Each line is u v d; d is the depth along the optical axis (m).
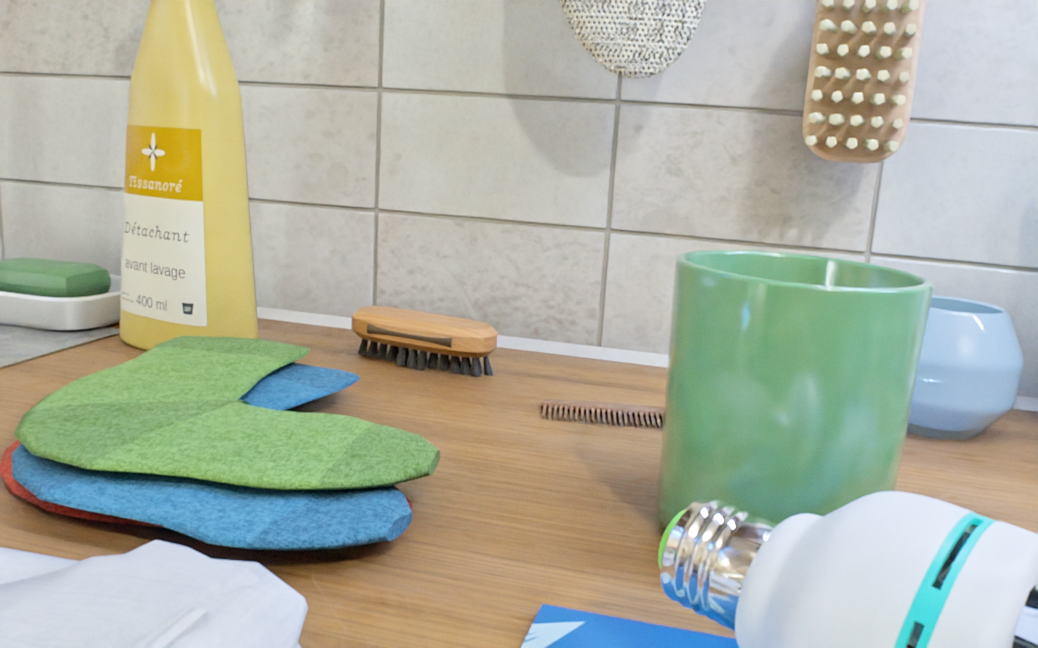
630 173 0.518
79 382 0.360
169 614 0.173
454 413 0.416
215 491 0.279
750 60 0.490
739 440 0.264
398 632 0.231
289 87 0.561
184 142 0.455
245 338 0.447
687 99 0.502
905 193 0.483
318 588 0.250
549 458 0.365
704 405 0.272
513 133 0.530
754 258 0.323
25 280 0.530
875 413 0.259
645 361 0.533
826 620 0.159
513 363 0.515
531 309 0.549
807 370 0.253
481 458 0.360
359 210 0.566
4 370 0.435
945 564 0.194
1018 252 0.475
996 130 0.466
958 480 0.368
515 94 0.526
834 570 0.163
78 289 0.534
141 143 0.469
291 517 0.264
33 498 0.284
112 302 0.531
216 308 0.471
